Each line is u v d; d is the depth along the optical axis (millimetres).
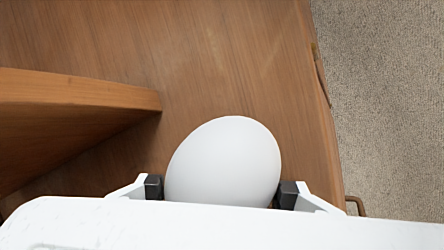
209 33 152
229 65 152
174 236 99
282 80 137
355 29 530
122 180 244
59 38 235
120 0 182
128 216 113
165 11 164
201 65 163
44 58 258
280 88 139
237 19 139
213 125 129
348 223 89
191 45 162
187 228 101
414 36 470
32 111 125
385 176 587
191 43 162
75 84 135
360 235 84
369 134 583
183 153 138
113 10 189
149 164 219
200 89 170
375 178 603
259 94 147
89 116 159
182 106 182
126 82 205
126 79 204
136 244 98
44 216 123
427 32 455
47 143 191
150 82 192
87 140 219
